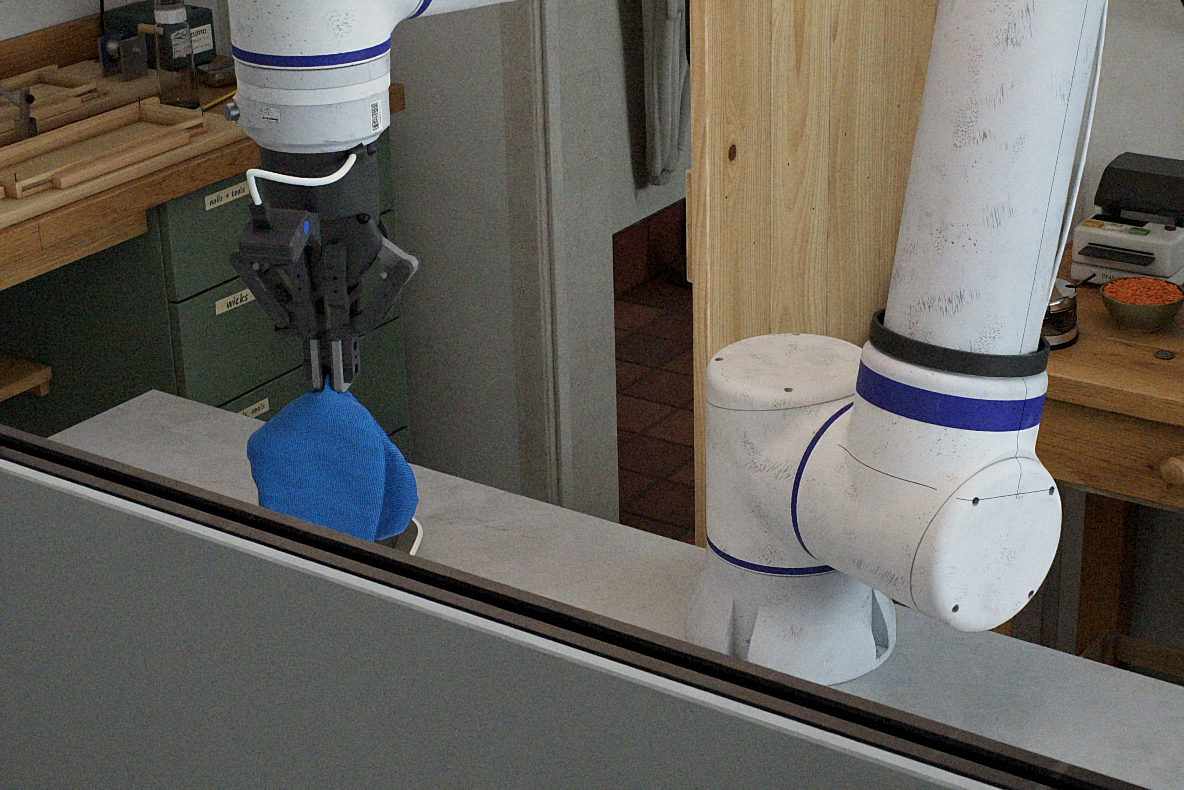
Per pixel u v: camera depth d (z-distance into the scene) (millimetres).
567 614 636
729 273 2470
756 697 591
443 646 642
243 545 682
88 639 743
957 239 1806
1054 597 3310
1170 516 3159
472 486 2466
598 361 3846
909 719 579
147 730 740
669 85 4935
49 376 3334
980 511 1833
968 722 1987
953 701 2020
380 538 1561
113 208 2957
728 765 592
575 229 3703
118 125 3169
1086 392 2540
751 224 2490
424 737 660
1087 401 2543
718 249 2439
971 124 1783
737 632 2067
